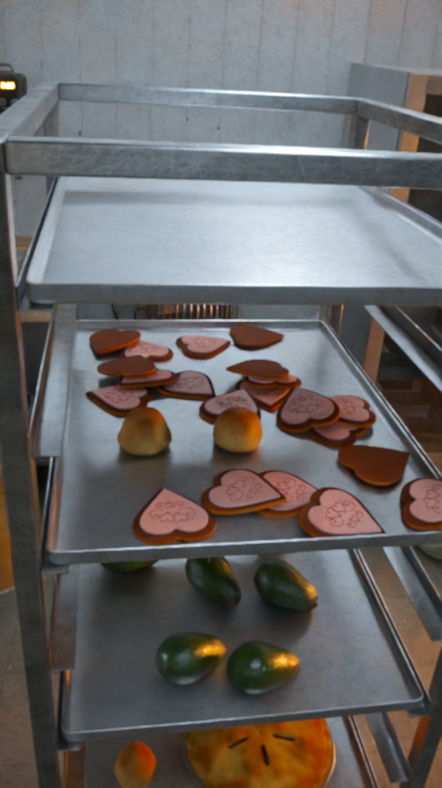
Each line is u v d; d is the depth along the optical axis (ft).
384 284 2.136
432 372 2.696
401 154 1.770
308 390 3.270
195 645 2.872
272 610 3.349
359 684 2.986
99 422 3.066
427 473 2.818
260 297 1.911
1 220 1.673
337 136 9.364
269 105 3.546
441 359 2.730
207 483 2.700
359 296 1.955
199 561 3.336
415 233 2.756
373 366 8.265
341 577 3.585
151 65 8.775
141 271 2.104
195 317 9.602
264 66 8.881
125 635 3.153
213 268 2.174
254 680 2.795
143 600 3.356
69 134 9.079
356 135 3.683
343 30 8.753
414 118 2.939
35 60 8.633
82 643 3.096
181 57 8.755
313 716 2.806
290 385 3.366
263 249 2.405
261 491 2.574
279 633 3.220
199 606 3.344
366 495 2.691
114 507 2.528
